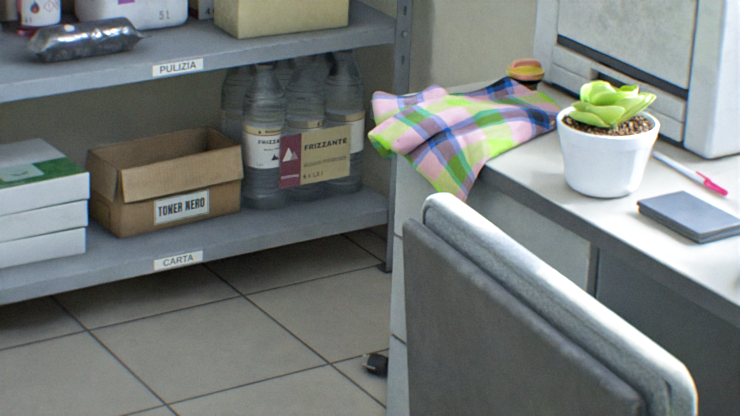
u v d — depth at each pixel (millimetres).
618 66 2453
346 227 3698
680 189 2250
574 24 2512
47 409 3213
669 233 2122
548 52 2572
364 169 3980
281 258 3839
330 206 3740
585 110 2190
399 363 2632
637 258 2083
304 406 3255
